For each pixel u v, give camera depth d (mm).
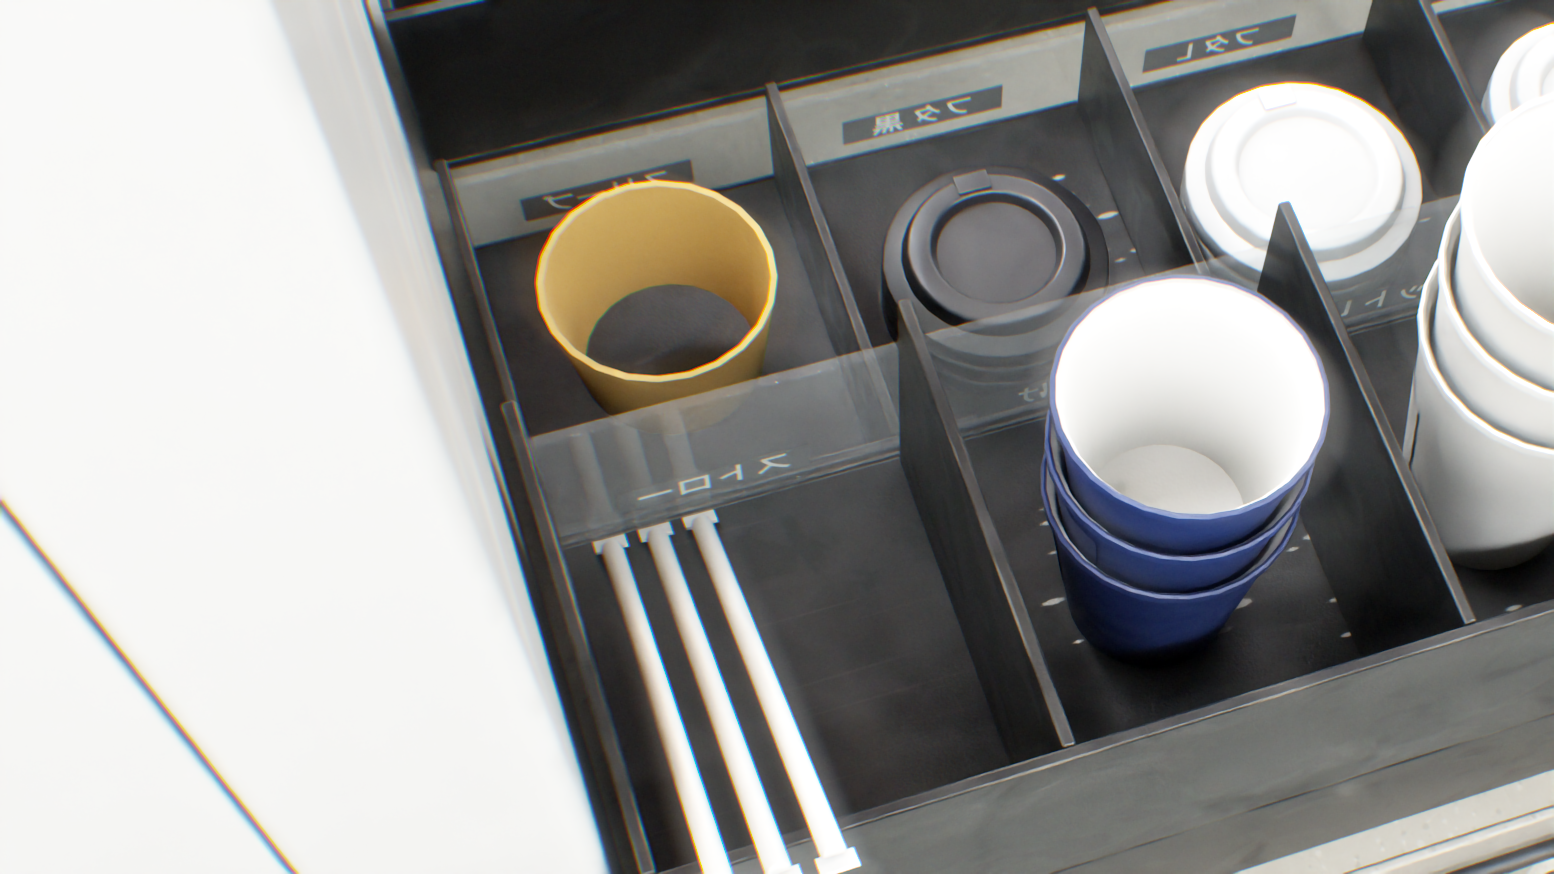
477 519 449
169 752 467
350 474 398
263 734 474
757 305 815
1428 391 701
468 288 863
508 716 508
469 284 864
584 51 847
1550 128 661
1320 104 873
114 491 378
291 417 377
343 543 418
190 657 435
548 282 780
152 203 319
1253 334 670
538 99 862
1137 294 660
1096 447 706
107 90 297
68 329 337
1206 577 678
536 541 827
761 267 797
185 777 479
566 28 833
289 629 439
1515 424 677
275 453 385
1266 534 659
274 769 491
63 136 302
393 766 510
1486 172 654
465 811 546
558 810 566
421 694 483
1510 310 632
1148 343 680
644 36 851
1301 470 639
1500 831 820
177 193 319
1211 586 690
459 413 527
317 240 339
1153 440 722
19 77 290
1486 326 651
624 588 720
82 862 498
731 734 647
